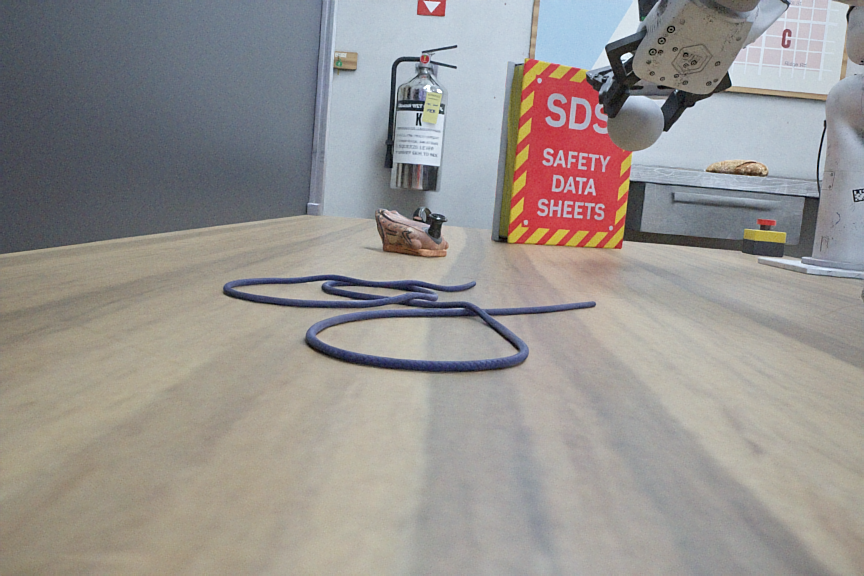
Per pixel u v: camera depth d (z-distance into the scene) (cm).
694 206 226.2
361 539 16.9
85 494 18.0
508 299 59.6
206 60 104.9
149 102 87.5
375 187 288.4
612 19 276.2
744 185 224.4
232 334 37.7
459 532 17.7
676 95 90.2
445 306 50.5
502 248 119.6
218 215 116.4
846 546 18.5
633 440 25.9
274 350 35.0
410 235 92.5
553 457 23.5
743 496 21.4
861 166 122.8
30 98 63.4
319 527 17.4
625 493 21.0
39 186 66.1
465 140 284.8
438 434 24.8
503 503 19.6
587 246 143.4
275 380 29.8
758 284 93.1
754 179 224.1
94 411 24.1
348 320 43.6
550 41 278.0
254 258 74.2
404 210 288.9
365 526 17.6
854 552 18.2
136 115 84.4
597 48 277.6
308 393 28.4
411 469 21.5
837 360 44.6
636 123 88.1
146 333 36.3
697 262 126.1
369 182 288.2
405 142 267.8
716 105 279.3
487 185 286.4
